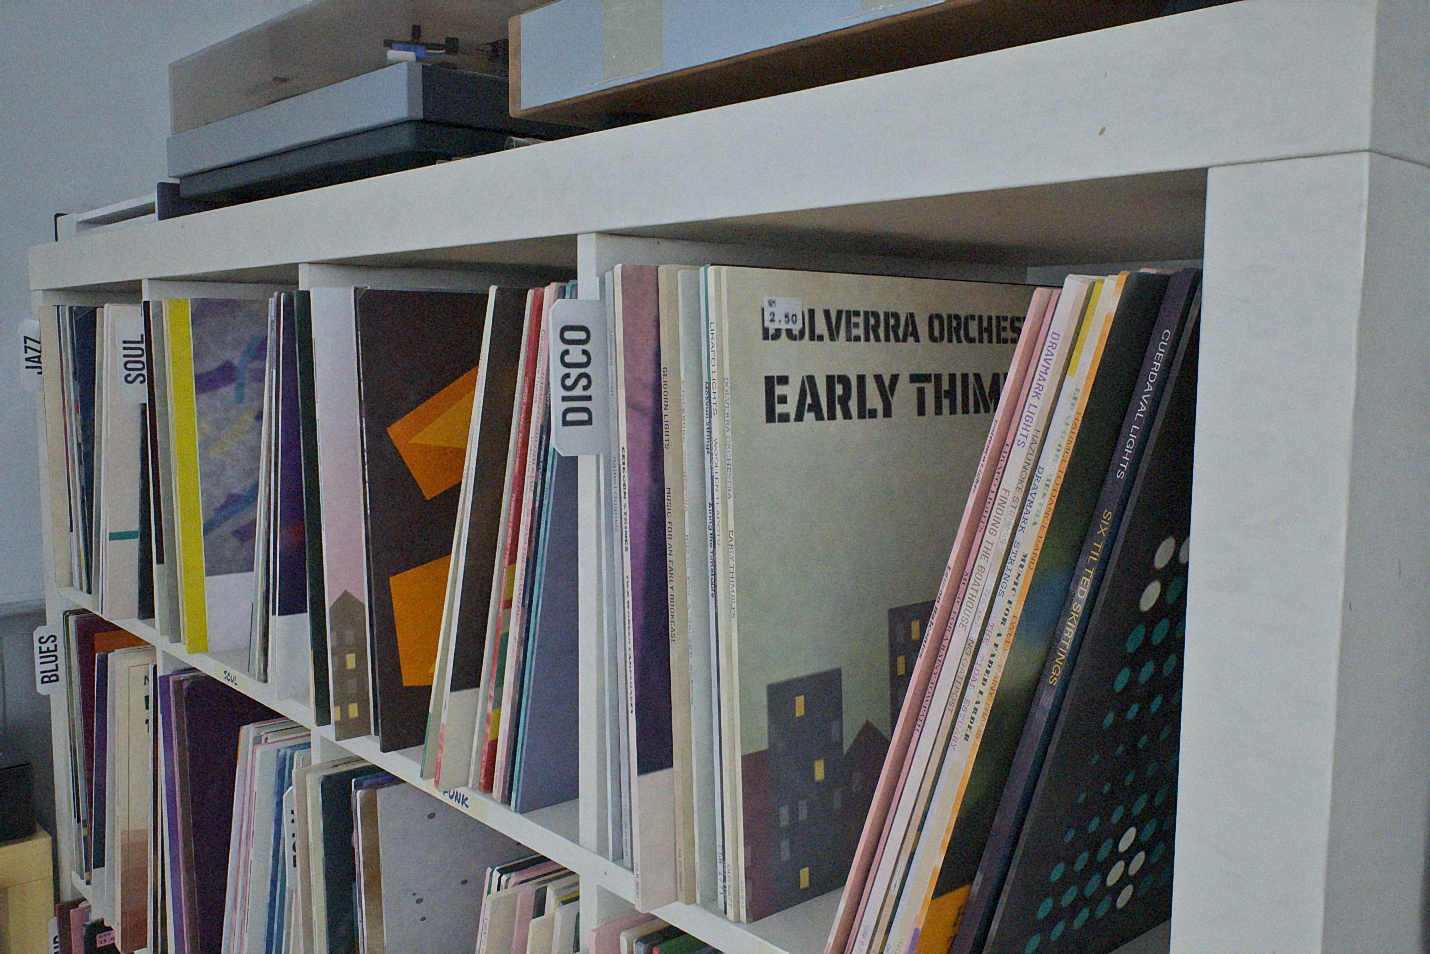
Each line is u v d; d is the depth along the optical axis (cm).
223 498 114.1
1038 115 45.2
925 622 69.3
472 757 78.9
